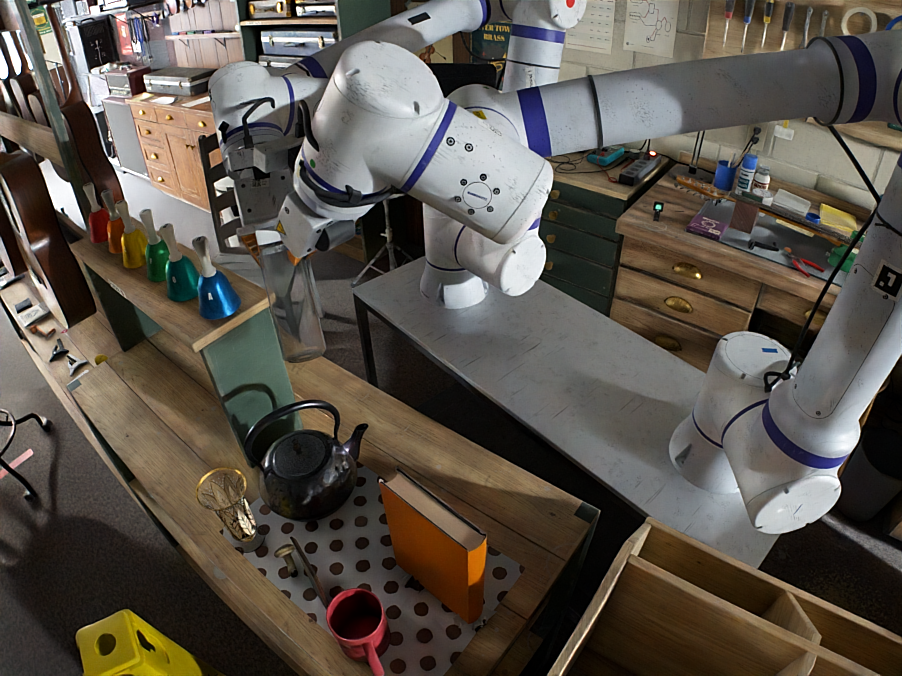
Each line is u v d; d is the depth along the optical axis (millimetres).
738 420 851
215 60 3657
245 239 752
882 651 655
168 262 872
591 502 1612
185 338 809
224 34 3237
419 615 787
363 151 476
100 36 4364
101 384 1203
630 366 1317
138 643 663
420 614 788
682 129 586
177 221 3806
